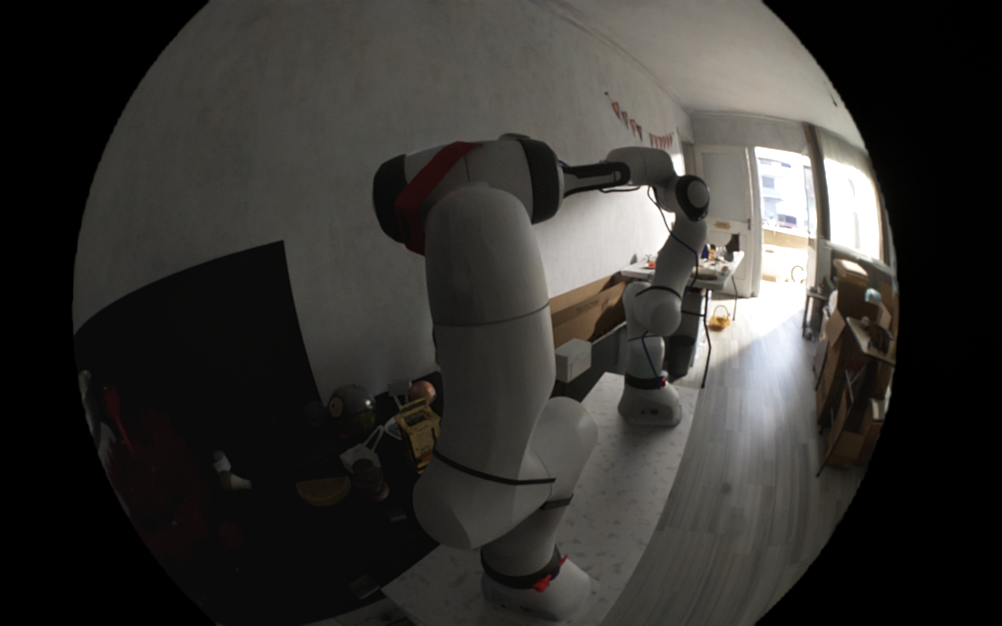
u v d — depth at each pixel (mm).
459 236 261
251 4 426
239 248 760
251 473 642
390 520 687
